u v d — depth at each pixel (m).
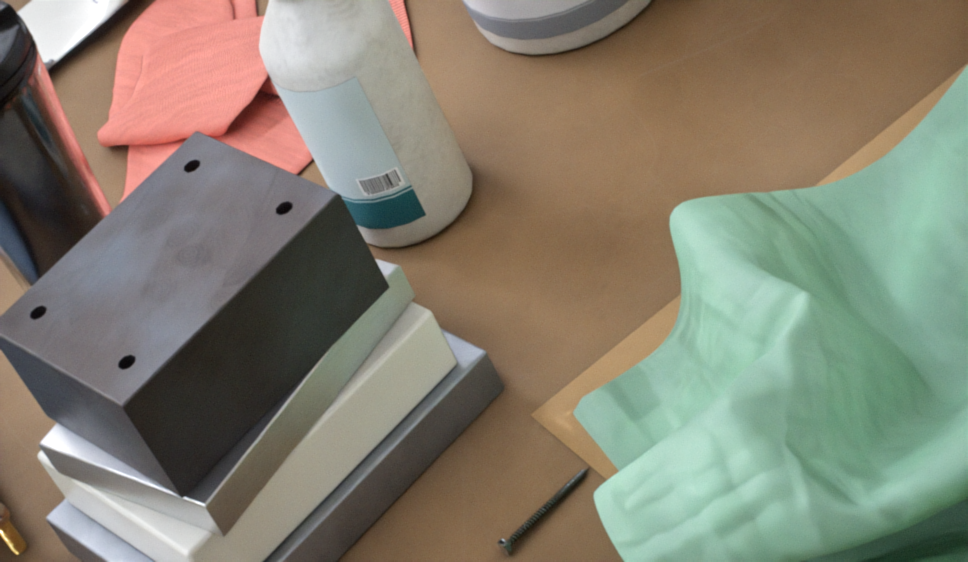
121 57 1.247
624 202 1.049
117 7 1.266
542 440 0.973
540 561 0.932
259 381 0.923
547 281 1.033
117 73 1.240
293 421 0.936
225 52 1.196
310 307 0.929
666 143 1.065
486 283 1.045
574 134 1.090
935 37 1.050
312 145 1.049
